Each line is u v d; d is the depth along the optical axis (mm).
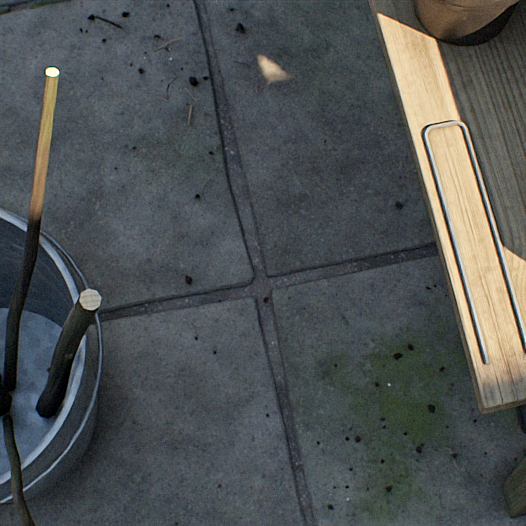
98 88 1555
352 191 1489
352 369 1420
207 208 1493
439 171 729
